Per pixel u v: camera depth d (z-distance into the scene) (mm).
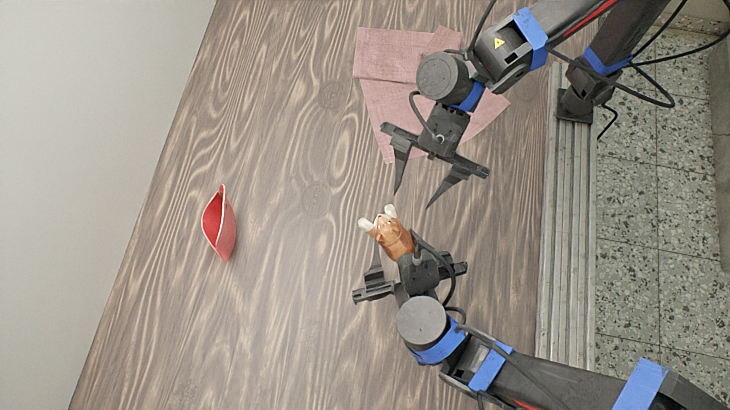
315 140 1053
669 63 2140
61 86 704
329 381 881
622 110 2050
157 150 1017
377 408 866
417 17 1176
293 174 1024
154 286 935
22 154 652
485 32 707
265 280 943
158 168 1022
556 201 984
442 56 681
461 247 974
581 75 935
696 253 1834
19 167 651
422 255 680
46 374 781
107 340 898
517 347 908
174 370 882
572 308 905
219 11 1171
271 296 933
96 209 839
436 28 1166
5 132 618
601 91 927
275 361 891
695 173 1953
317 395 872
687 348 1710
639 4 759
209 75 1106
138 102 913
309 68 1118
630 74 2116
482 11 1187
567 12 673
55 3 665
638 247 1838
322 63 1124
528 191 1020
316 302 930
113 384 872
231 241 931
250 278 944
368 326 916
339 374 885
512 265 963
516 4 1196
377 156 1042
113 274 929
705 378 1676
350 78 1111
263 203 999
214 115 1070
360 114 1078
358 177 1024
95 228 846
